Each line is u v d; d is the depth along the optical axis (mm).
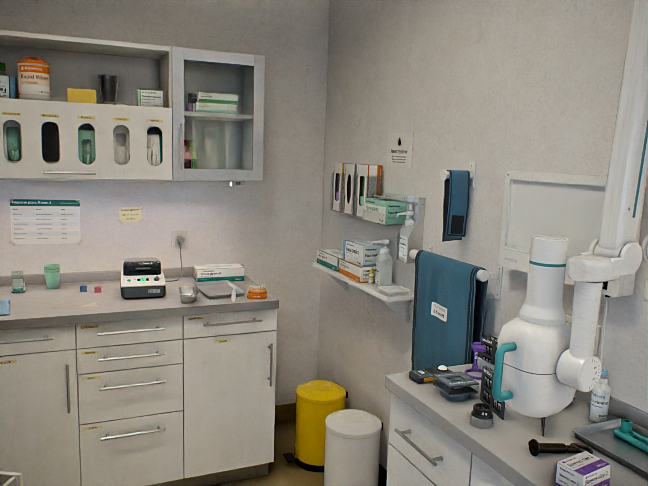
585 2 1601
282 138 3150
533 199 1740
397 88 2522
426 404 1579
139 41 2795
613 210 1079
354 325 2984
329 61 3161
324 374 3364
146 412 2505
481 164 2026
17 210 2702
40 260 2774
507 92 1895
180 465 2603
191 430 2598
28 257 2752
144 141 2563
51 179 2493
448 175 2019
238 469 2795
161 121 2578
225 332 2589
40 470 2370
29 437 2333
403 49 2467
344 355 3106
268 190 3165
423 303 2203
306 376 3434
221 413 2641
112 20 2735
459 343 2007
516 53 1851
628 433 1406
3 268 2718
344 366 3110
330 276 2988
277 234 3225
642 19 1039
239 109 3023
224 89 2977
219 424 2646
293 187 3219
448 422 1484
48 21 2634
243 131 3014
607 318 1568
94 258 2868
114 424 2459
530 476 1236
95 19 2707
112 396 2437
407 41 2437
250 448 2726
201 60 2603
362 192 2743
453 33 2147
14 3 2572
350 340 3032
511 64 1874
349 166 2808
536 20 1769
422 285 2204
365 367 2886
